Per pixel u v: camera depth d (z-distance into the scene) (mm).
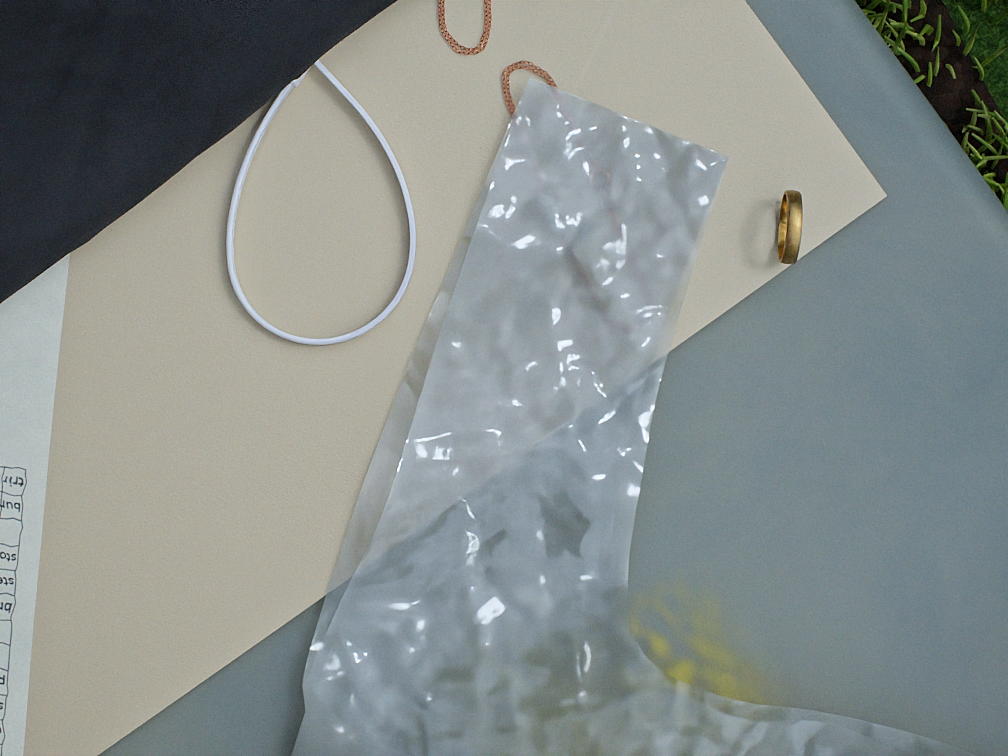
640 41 633
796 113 632
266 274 630
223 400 628
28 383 628
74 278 630
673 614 628
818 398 631
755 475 630
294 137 632
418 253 630
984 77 1375
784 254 615
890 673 627
